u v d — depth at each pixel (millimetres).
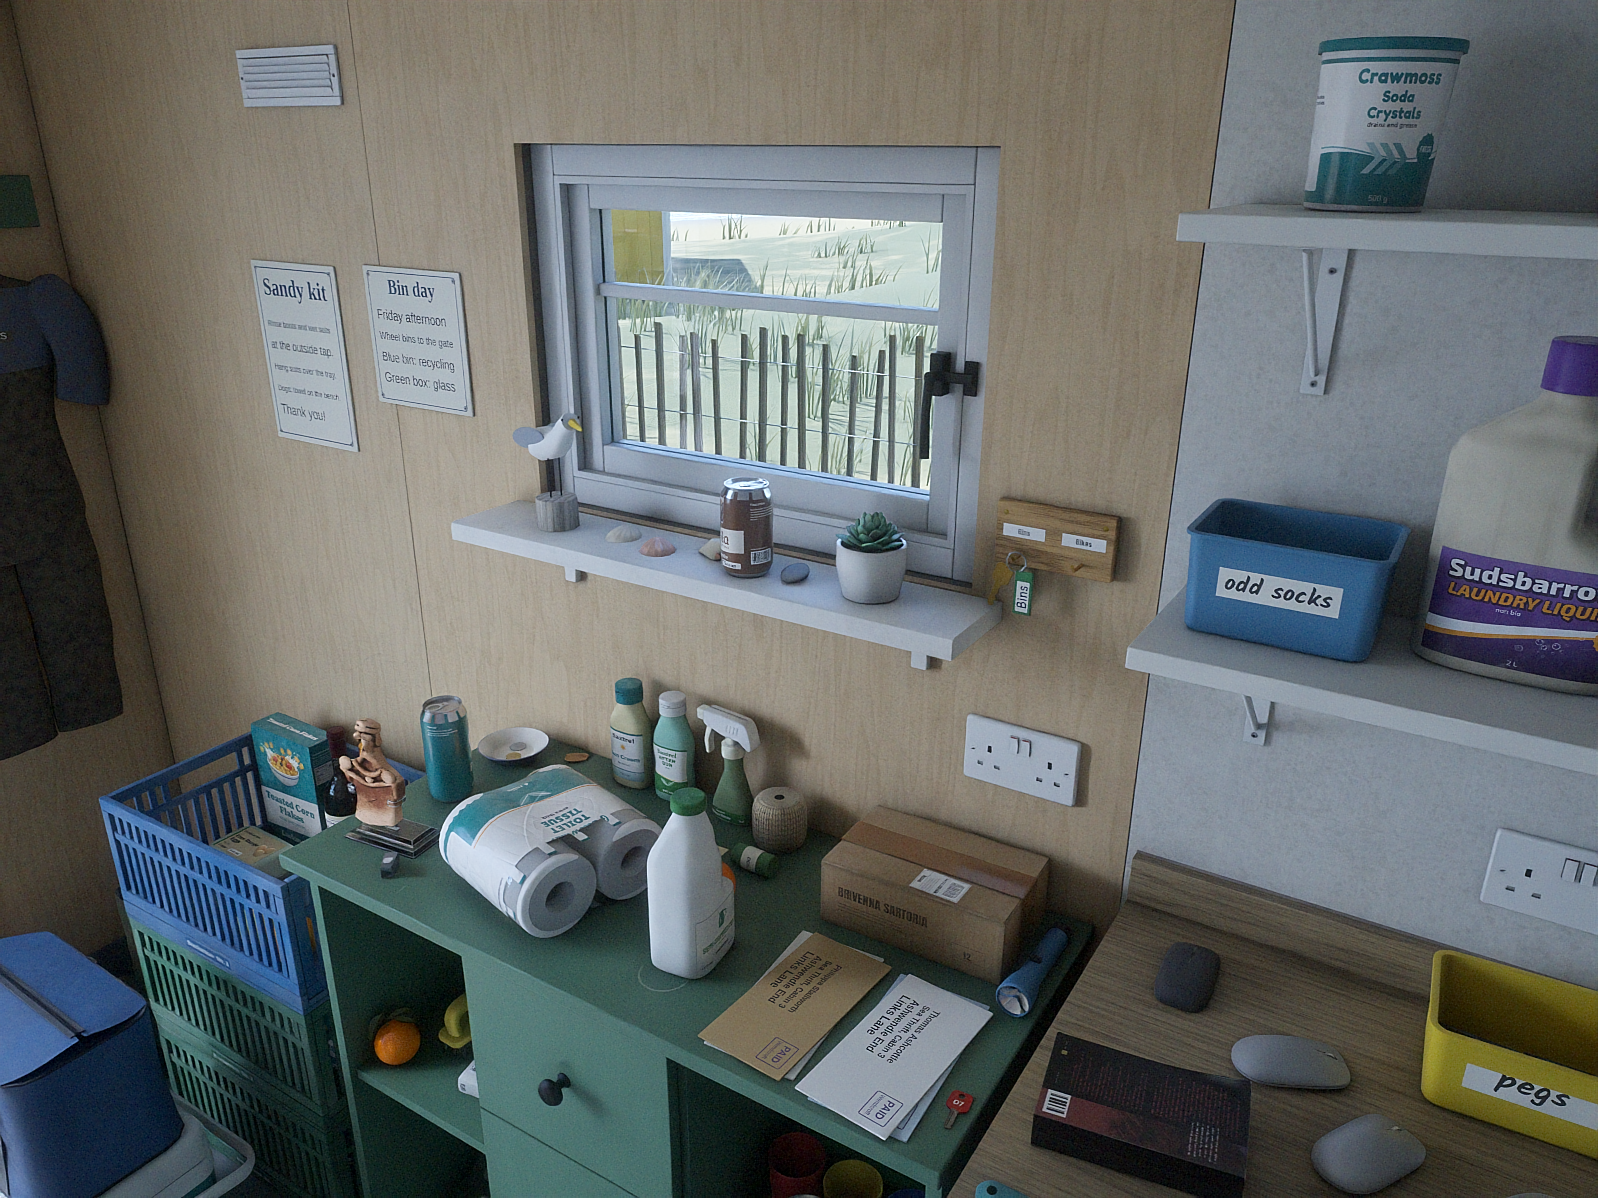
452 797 1689
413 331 1765
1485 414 1054
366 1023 1738
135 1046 1666
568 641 1801
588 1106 1386
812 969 1354
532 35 1486
